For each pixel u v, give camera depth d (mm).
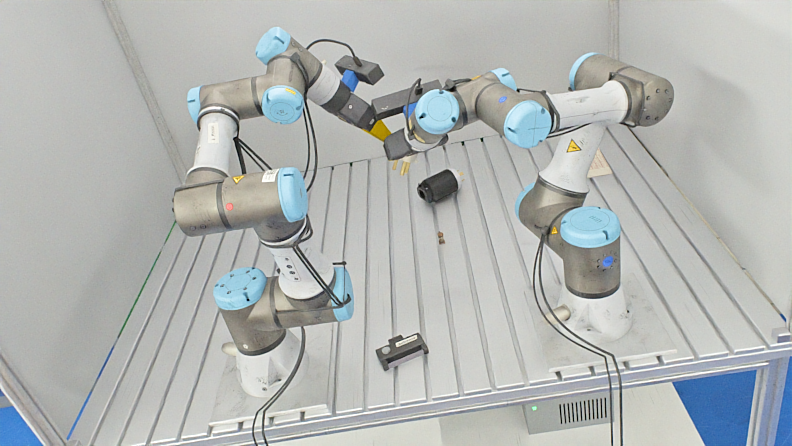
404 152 1099
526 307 1186
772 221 1033
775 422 1122
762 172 1036
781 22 910
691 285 1152
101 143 1432
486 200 1520
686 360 1022
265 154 1806
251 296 1028
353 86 1138
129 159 1547
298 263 953
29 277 1115
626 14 1550
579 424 1620
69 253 1240
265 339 1073
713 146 1199
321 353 1177
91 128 1402
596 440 1587
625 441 1570
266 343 1077
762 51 972
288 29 1621
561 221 1029
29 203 1150
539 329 1120
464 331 1165
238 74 1680
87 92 1413
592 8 1616
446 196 1571
